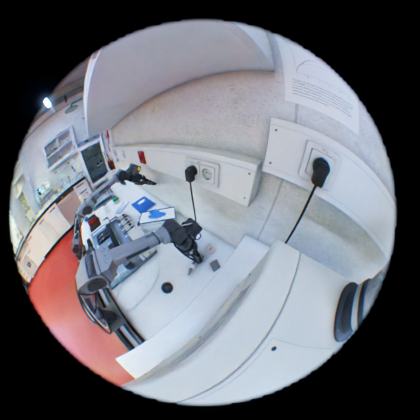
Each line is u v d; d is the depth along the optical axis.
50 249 1.044
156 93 0.317
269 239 0.432
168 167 0.489
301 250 0.341
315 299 0.081
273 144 0.194
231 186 0.335
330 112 0.078
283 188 0.295
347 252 0.178
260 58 0.063
